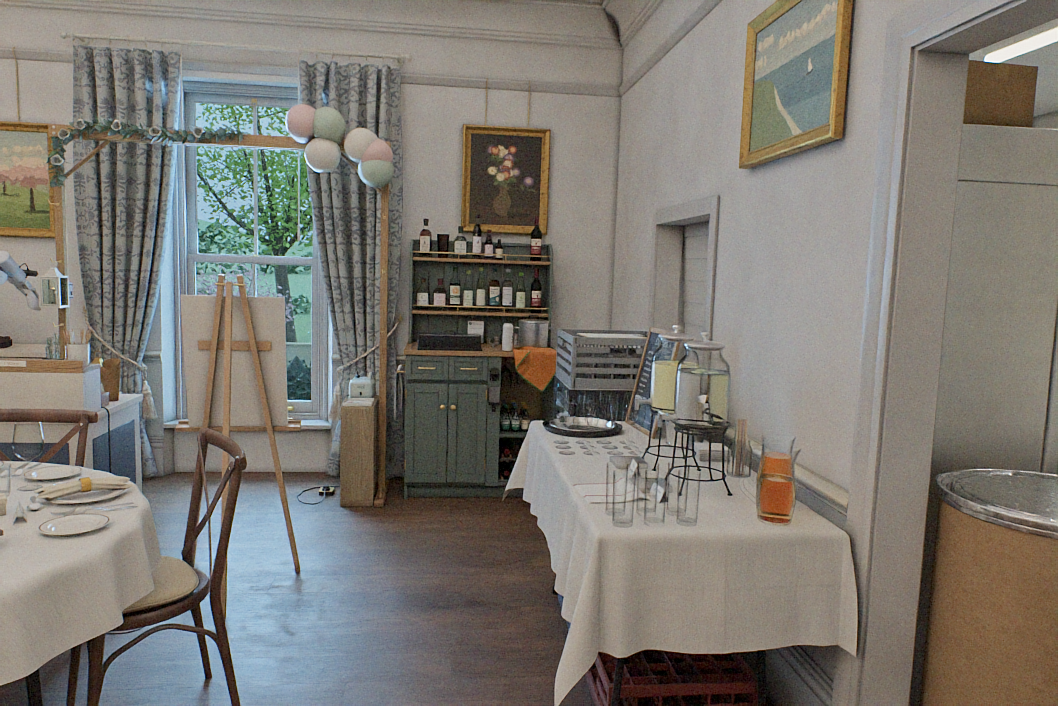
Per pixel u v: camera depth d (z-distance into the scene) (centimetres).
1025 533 185.1
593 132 522.7
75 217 479.5
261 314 327.9
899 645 212.6
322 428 521.4
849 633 211.8
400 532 419.4
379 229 496.1
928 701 213.3
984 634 193.7
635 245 475.0
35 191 482.1
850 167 224.7
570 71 516.2
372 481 461.2
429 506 466.6
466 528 429.4
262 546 392.1
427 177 512.7
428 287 516.2
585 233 530.0
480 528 430.2
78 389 291.5
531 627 313.1
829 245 236.1
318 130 429.7
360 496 461.4
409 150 509.3
